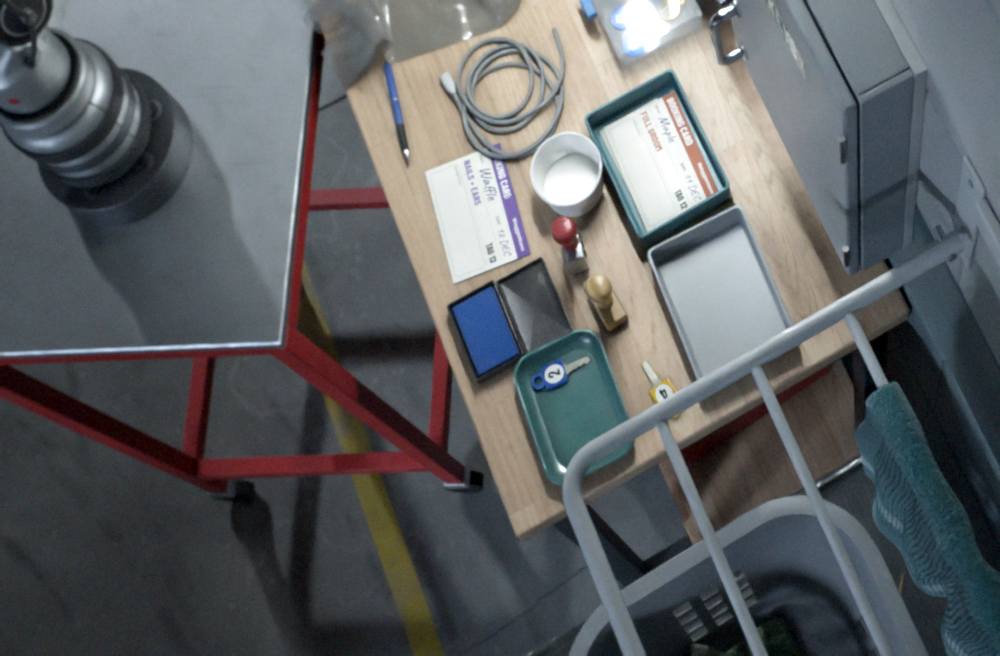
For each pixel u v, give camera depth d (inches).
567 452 57.65
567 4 64.50
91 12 66.75
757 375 42.12
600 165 59.88
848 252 50.66
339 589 90.76
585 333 58.81
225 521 92.34
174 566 91.47
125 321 61.75
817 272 60.07
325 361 66.49
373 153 62.32
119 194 61.74
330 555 91.47
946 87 39.75
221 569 91.34
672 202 60.81
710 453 81.80
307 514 92.37
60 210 63.52
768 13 45.58
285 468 85.11
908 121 43.39
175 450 82.77
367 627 89.95
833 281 59.93
